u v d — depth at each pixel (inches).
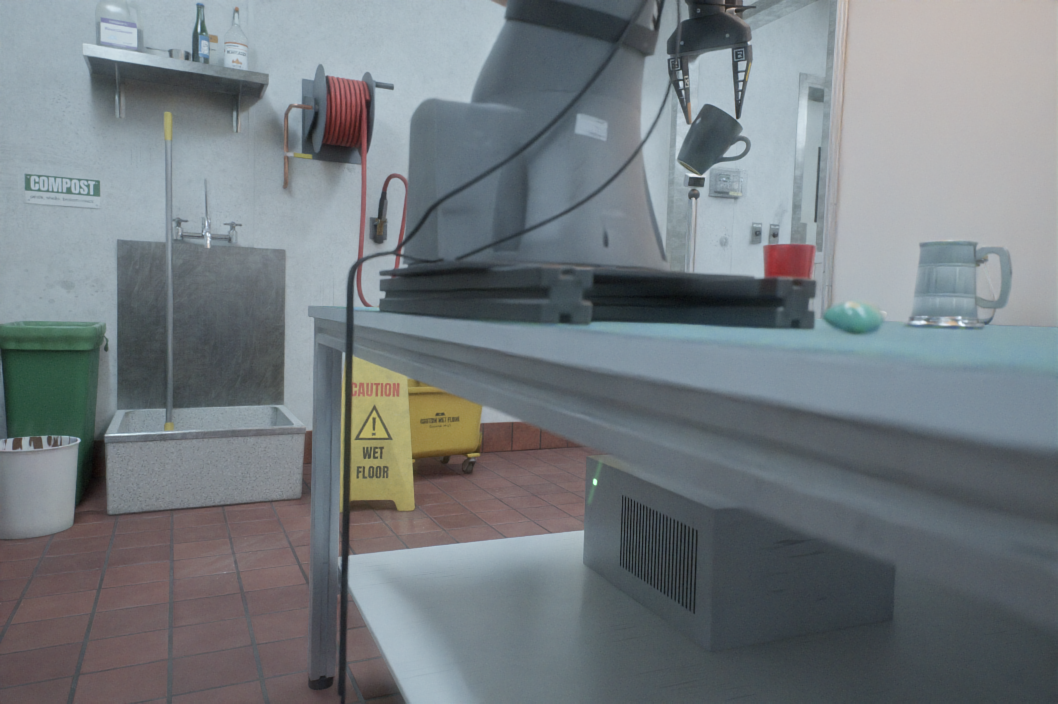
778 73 174.54
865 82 73.87
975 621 50.74
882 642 46.85
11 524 90.20
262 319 129.45
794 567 46.72
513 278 21.46
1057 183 57.72
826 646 45.95
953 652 45.94
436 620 47.72
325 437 56.68
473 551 61.06
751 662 43.48
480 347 22.57
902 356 9.57
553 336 17.93
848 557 48.48
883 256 71.69
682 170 160.75
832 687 41.01
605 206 26.60
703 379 12.62
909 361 9.07
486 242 26.35
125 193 120.41
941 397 8.64
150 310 122.25
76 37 116.63
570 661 42.80
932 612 51.92
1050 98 58.30
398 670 41.23
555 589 53.45
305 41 130.41
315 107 122.42
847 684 41.41
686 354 13.06
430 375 28.75
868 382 9.55
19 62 113.88
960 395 8.43
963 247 34.29
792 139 177.53
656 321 29.11
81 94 117.27
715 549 44.20
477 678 40.58
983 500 9.05
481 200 26.69
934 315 34.60
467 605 50.19
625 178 27.45
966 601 54.20
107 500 100.27
